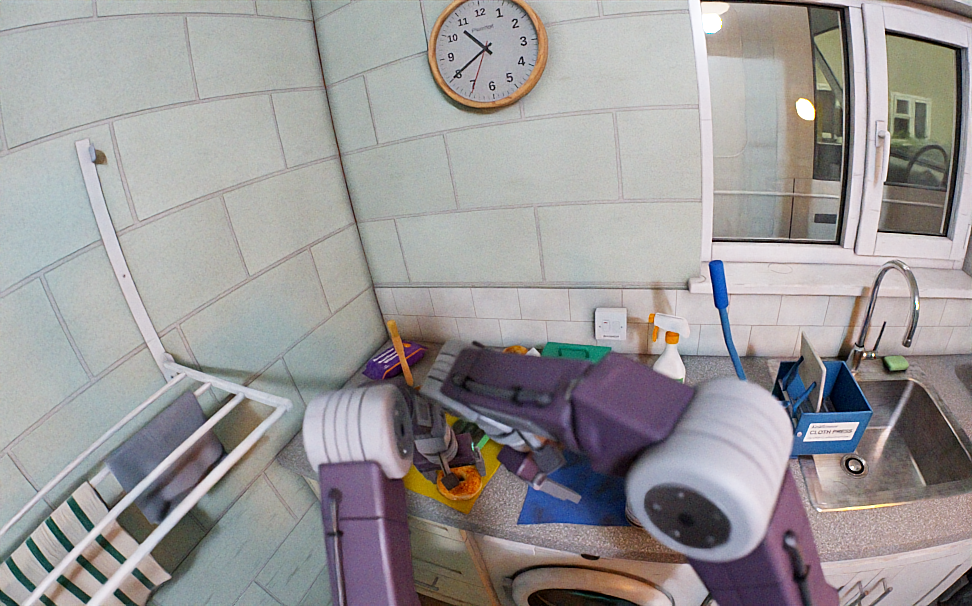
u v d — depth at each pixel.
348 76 0.998
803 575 0.155
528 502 0.708
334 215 1.132
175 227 0.654
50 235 0.396
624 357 0.255
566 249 1.031
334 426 0.309
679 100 0.763
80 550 0.225
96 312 0.492
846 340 0.828
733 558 0.165
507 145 0.955
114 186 0.510
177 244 0.661
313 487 0.997
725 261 0.995
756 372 0.902
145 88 0.532
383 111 1.018
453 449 0.650
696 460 0.168
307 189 1.019
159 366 0.617
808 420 0.588
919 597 0.459
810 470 0.592
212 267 0.750
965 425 0.481
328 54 0.982
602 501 0.678
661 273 0.967
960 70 0.458
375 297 1.342
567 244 1.024
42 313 0.387
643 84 0.776
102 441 0.405
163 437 0.433
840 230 0.841
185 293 0.685
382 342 1.377
